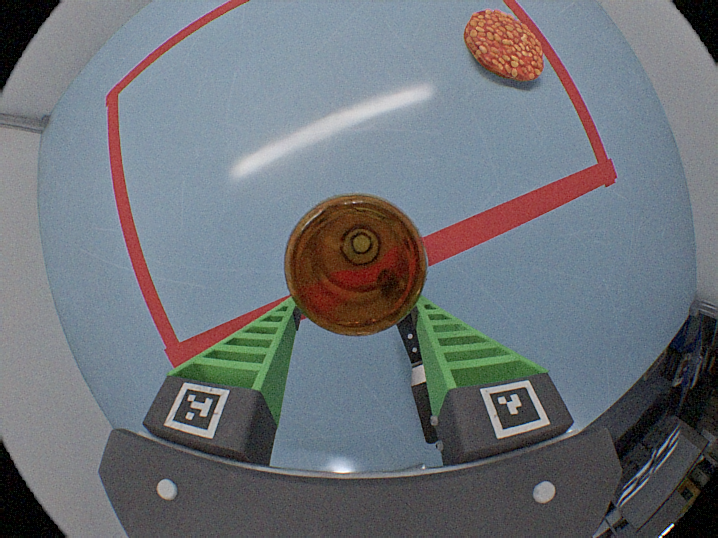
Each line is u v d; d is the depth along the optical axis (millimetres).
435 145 312
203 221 323
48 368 255
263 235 325
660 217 320
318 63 297
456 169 316
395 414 357
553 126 306
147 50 277
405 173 317
